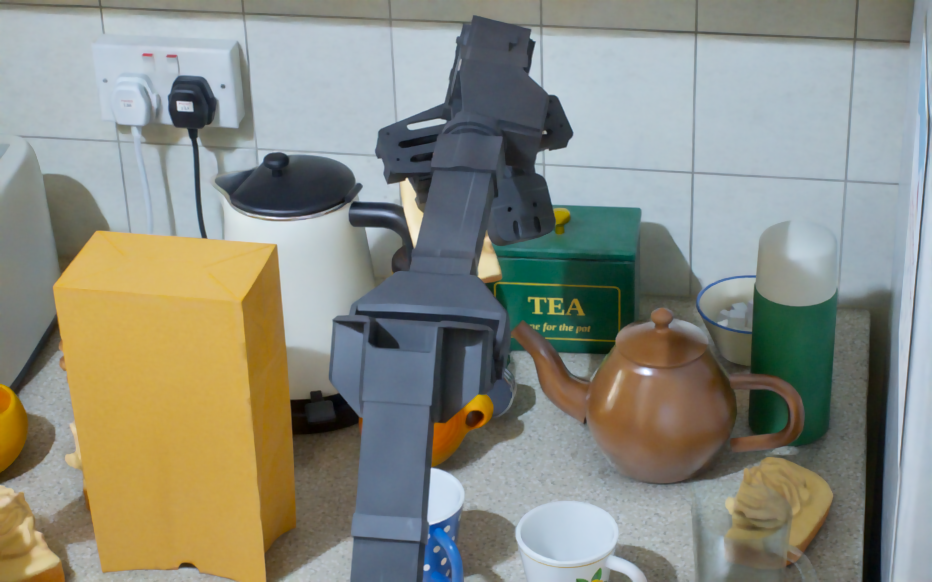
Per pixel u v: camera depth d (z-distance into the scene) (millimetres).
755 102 1937
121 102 1998
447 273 1297
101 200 2131
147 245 1592
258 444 1600
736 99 1939
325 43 1990
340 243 1805
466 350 1207
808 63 1907
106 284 1539
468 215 1332
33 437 1865
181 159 2087
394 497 1186
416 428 1188
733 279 1977
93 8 2019
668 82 1943
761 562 1650
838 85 1912
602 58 1944
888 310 2023
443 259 1305
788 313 1742
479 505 1750
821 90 1918
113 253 1583
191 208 2115
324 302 1814
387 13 1962
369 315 1280
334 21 1977
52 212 2150
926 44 1438
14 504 1681
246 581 1663
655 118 1965
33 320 1965
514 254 1914
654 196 2008
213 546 1654
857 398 1879
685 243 2027
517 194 1481
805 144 1949
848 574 1650
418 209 1645
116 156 2100
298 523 1735
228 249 1582
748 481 1675
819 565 1662
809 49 1900
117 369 1568
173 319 1532
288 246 1785
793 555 1650
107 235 1609
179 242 1595
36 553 1655
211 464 1601
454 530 1625
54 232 2162
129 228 2142
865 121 1926
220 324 1525
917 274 1361
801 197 1978
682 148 1976
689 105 1951
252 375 1556
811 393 1784
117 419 1595
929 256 1281
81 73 2058
